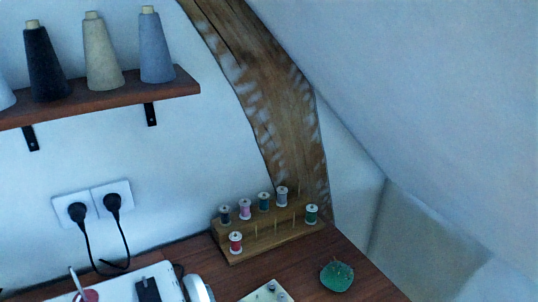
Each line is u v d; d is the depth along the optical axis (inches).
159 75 21.92
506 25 8.70
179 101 27.52
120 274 30.09
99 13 21.92
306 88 32.62
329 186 42.12
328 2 15.84
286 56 29.77
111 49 20.63
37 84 19.02
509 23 8.56
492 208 22.86
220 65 27.59
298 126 34.59
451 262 40.33
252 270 30.60
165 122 27.84
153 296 16.36
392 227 48.37
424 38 12.44
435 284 43.46
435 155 23.13
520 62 9.42
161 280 17.40
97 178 27.47
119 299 16.41
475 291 37.84
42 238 27.65
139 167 28.74
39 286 29.69
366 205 48.36
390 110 22.24
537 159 13.02
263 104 31.15
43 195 26.00
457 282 40.07
